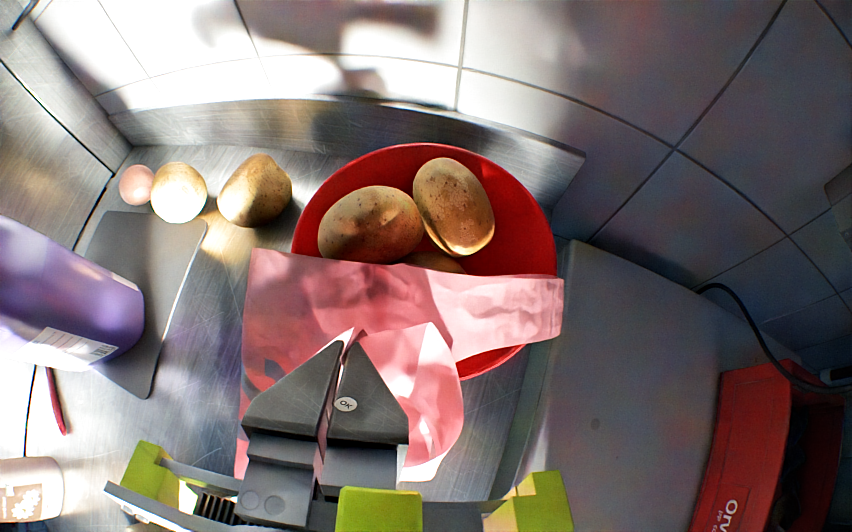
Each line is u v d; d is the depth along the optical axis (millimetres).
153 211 349
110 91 261
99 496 247
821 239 119
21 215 222
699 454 247
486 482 253
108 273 246
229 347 294
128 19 147
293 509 78
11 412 237
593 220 319
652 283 304
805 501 136
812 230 124
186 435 271
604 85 164
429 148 257
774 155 110
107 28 149
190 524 69
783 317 254
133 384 281
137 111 301
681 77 120
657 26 97
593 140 219
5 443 213
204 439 270
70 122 248
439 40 181
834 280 130
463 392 275
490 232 234
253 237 325
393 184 280
